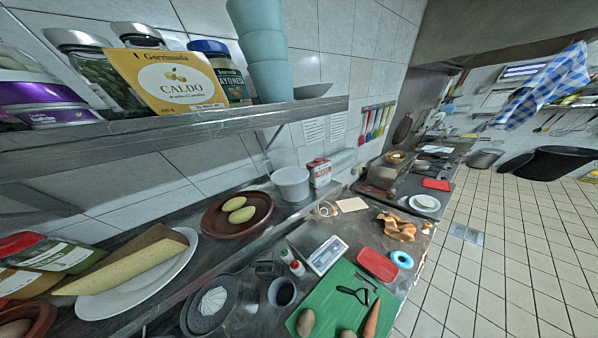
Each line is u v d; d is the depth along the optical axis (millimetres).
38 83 107
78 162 112
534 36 607
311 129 619
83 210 291
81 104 127
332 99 265
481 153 2390
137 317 215
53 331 210
